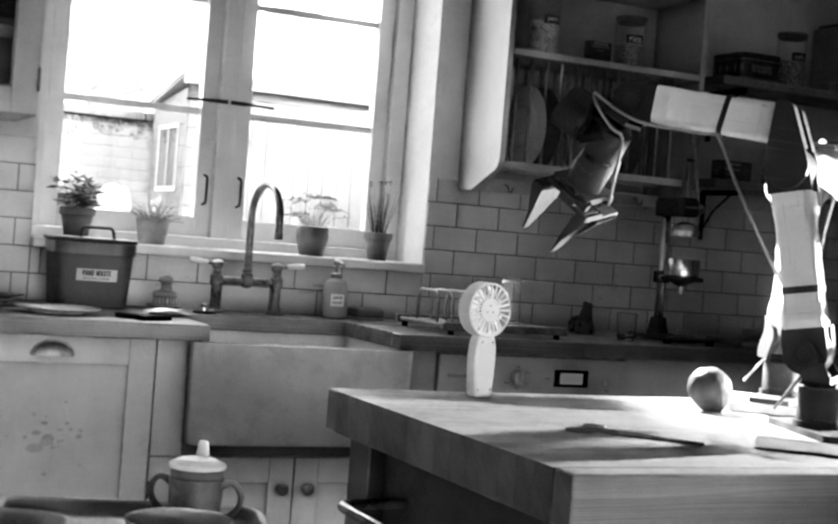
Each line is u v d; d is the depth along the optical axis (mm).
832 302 5032
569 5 4521
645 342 4107
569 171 2154
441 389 3700
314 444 3512
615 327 4642
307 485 3530
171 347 3395
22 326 3210
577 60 4230
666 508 1591
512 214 4457
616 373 3933
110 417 3348
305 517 3565
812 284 1940
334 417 2182
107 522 1803
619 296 4643
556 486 1567
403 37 4500
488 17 4256
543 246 4510
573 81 4540
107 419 3345
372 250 4331
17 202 3801
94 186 3949
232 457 3475
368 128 4499
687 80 4425
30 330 3218
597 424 1978
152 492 1802
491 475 1707
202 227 4269
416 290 4325
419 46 4462
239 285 4085
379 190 4514
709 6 4428
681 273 4171
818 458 1825
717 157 4798
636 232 4661
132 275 3944
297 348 3478
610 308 4633
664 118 2031
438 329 3952
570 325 4313
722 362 4063
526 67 4374
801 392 1945
